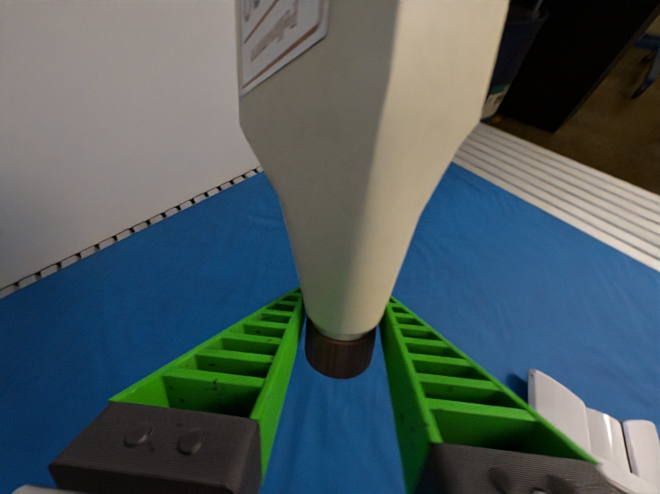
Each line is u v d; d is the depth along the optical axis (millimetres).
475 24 60
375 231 74
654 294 354
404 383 72
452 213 461
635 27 1558
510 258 398
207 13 343
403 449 67
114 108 344
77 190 377
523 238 421
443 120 66
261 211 481
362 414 281
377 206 70
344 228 75
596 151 1994
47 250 403
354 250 76
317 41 59
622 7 1554
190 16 334
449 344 84
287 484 249
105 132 355
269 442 65
